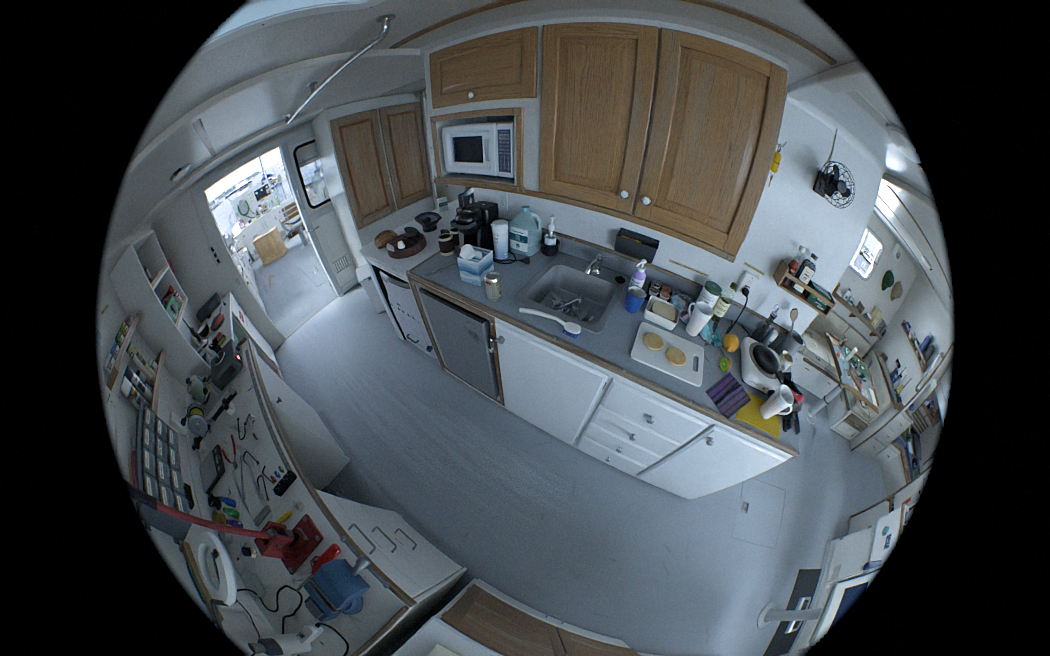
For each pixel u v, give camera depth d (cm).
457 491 129.1
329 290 264.1
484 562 100.2
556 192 84.1
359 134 149.0
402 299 153.7
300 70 29.4
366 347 203.2
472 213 113.2
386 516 90.3
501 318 101.2
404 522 101.7
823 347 144.7
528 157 81.8
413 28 36.8
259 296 240.9
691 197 59.6
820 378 143.4
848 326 125.0
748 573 68.4
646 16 26.8
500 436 155.2
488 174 97.1
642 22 30.0
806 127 31.3
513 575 95.3
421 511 118.2
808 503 84.8
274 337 191.3
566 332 93.8
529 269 124.2
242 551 21.8
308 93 59.5
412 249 133.0
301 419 101.7
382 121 158.7
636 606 75.3
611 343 91.7
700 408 70.9
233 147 58.1
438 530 111.3
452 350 151.2
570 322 94.5
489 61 57.7
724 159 46.4
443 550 103.1
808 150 36.6
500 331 106.3
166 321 36.6
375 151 172.1
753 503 104.5
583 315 123.5
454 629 34.6
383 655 30.6
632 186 68.2
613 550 103.2
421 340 180.5
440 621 35.7
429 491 127.5
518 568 98.4
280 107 55.6
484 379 151.7
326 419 152.2
